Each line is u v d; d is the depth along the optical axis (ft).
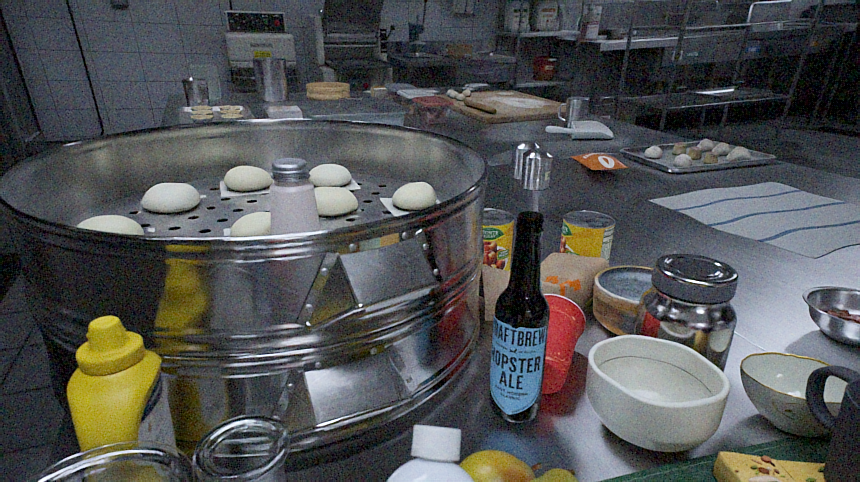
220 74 15.108
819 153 15.951
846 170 14.408
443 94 8.640
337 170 2.881
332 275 1.593
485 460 1.487
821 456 1.881
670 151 5.541
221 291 1.561
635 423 1.765
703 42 16.796
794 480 1.672
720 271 2.046
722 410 1.779
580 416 2.023
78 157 2.457
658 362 2.055
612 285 2.689
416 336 1.880
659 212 3.990
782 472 1.696
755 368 2.108
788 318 2.679
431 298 1.879
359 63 14.022
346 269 1.578
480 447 1.876
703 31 19.271
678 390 2.023
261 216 2.211
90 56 14.145
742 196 4.290
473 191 1.923
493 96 8.442
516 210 4.035
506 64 15.200
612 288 2.692
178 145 2.856
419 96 7.375
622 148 5.736
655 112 19.722
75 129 14.614
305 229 1.986
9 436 5.811
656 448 1.796
